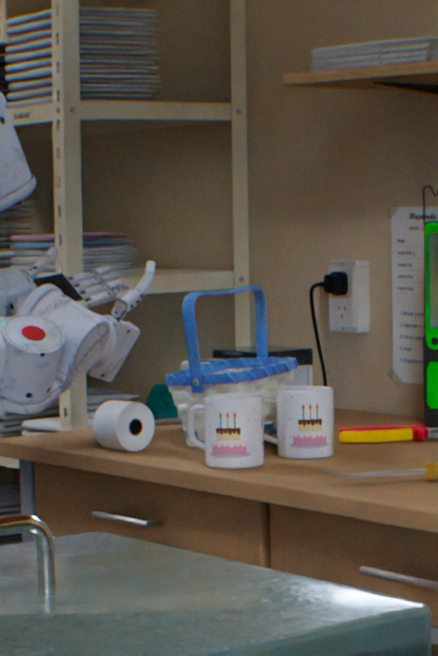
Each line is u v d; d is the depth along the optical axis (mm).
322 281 3167
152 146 3487
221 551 2477
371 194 3037
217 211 3361
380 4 2945
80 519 2736
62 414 3096
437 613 2169
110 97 3063
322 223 3143
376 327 3079
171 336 3528
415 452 2604
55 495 2781
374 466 2471
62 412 3095
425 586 2128
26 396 2125
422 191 2943
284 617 728
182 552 866
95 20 3023
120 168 3579
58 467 2762
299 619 724
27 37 3075
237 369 2779
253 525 2414
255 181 3264
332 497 2234
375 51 2634
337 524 2284
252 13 3199
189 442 2665
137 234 3566
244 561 2441
